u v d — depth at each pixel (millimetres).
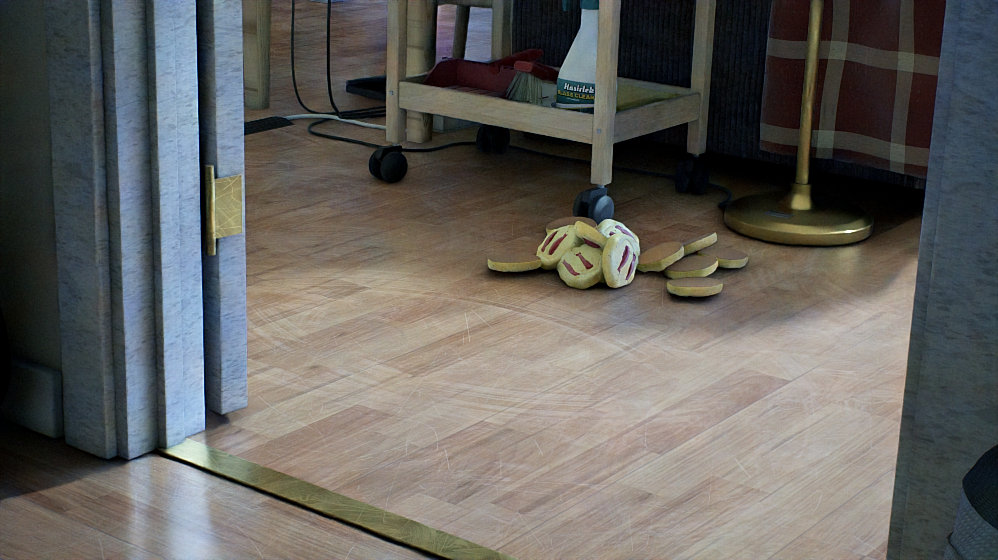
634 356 1990
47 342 1696
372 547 1496
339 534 1518
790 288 2264
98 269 1600
